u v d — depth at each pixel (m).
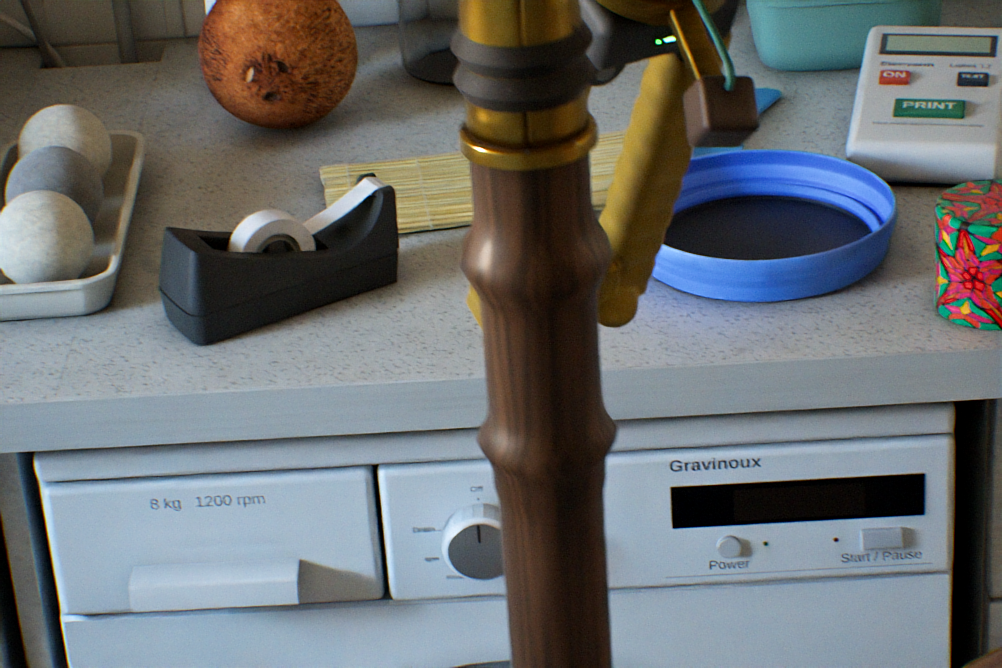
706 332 1.684
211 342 1.710
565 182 0.834
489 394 0.880
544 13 0.806
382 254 1.756
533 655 0.916
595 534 0.899
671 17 1.095
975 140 1.840
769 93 2.011
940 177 1.848
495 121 0.823
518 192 0.832
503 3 0.803
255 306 1.716
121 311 1.762
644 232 1.262
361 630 1.774
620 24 1.104
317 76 1.962
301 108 1.974
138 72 2.148
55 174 1.815
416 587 1.751
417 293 1.759
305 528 1.730
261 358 1.690
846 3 2.019
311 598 1.755
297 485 1.715
